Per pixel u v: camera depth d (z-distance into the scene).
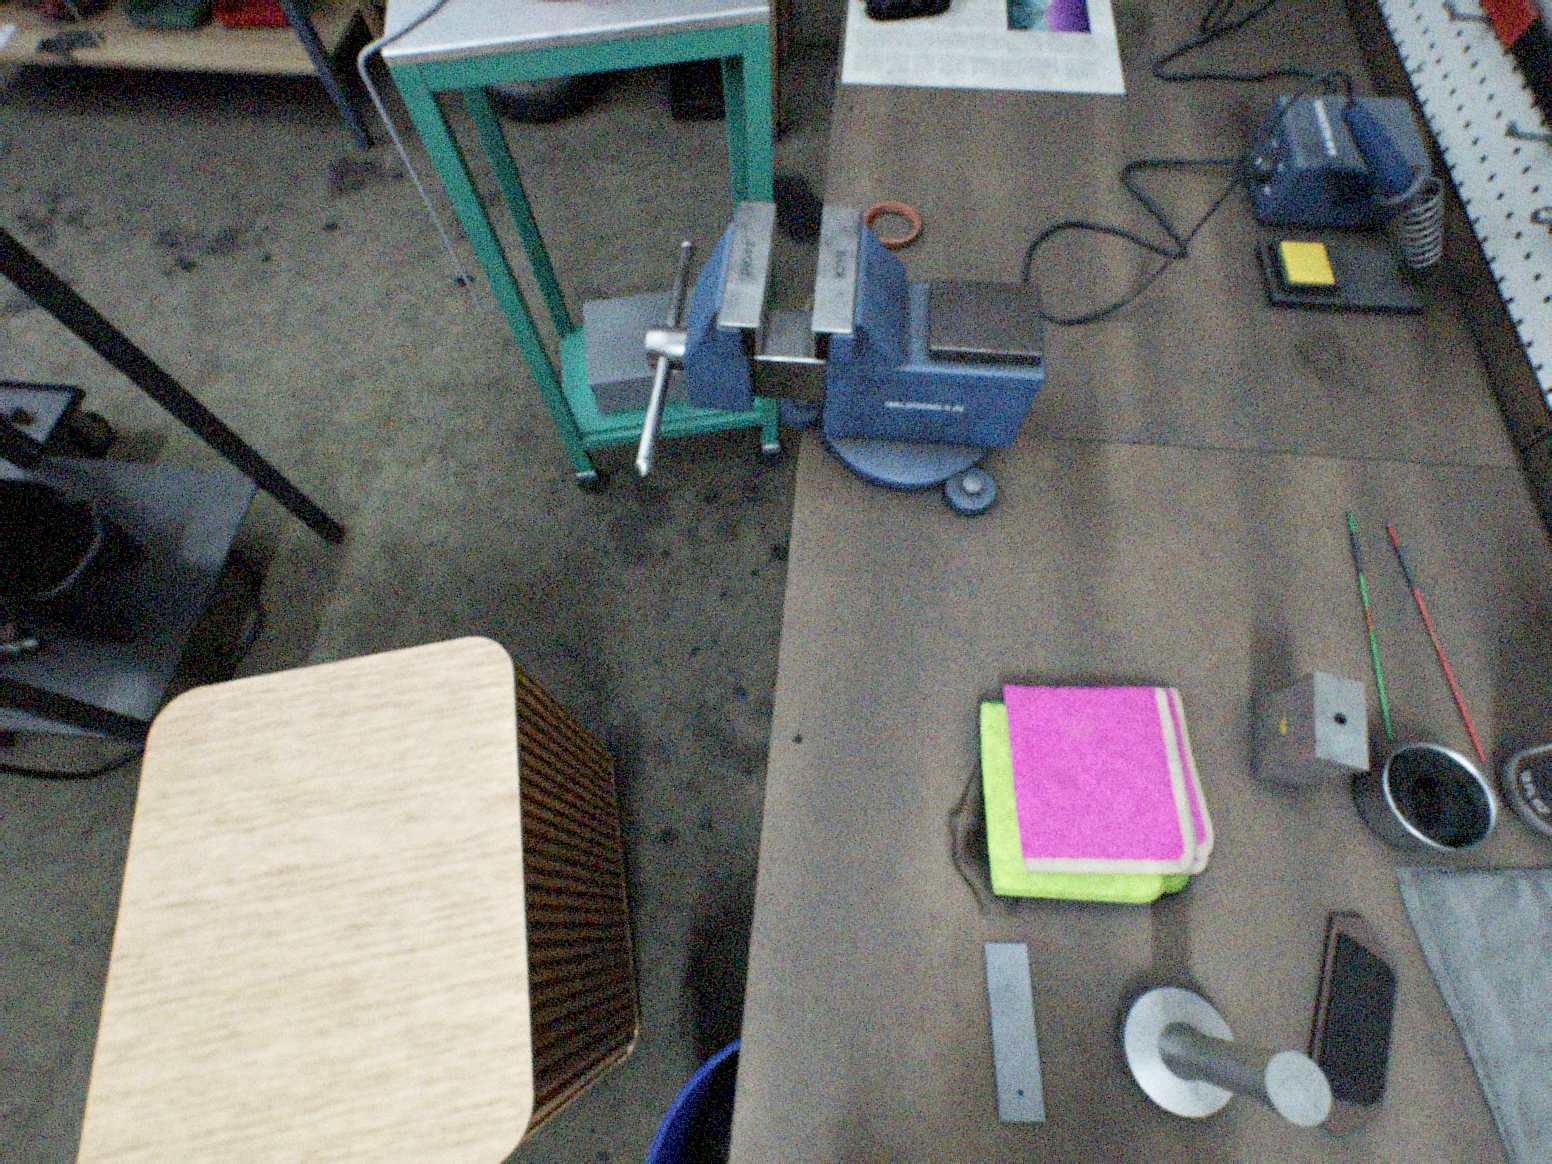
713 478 1.775
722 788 1.468
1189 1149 0.446
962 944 0.495
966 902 0.506
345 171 2.274
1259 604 0.593
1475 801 0.506
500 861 0.841
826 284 0.521
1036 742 0.525
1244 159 0.790
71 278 2.105
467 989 0.788
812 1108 0.459
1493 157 0.674
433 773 0.885
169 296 2.067
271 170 2.283
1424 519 0.622
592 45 0.896
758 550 1.690
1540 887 0.498
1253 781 0.536
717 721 1.525
